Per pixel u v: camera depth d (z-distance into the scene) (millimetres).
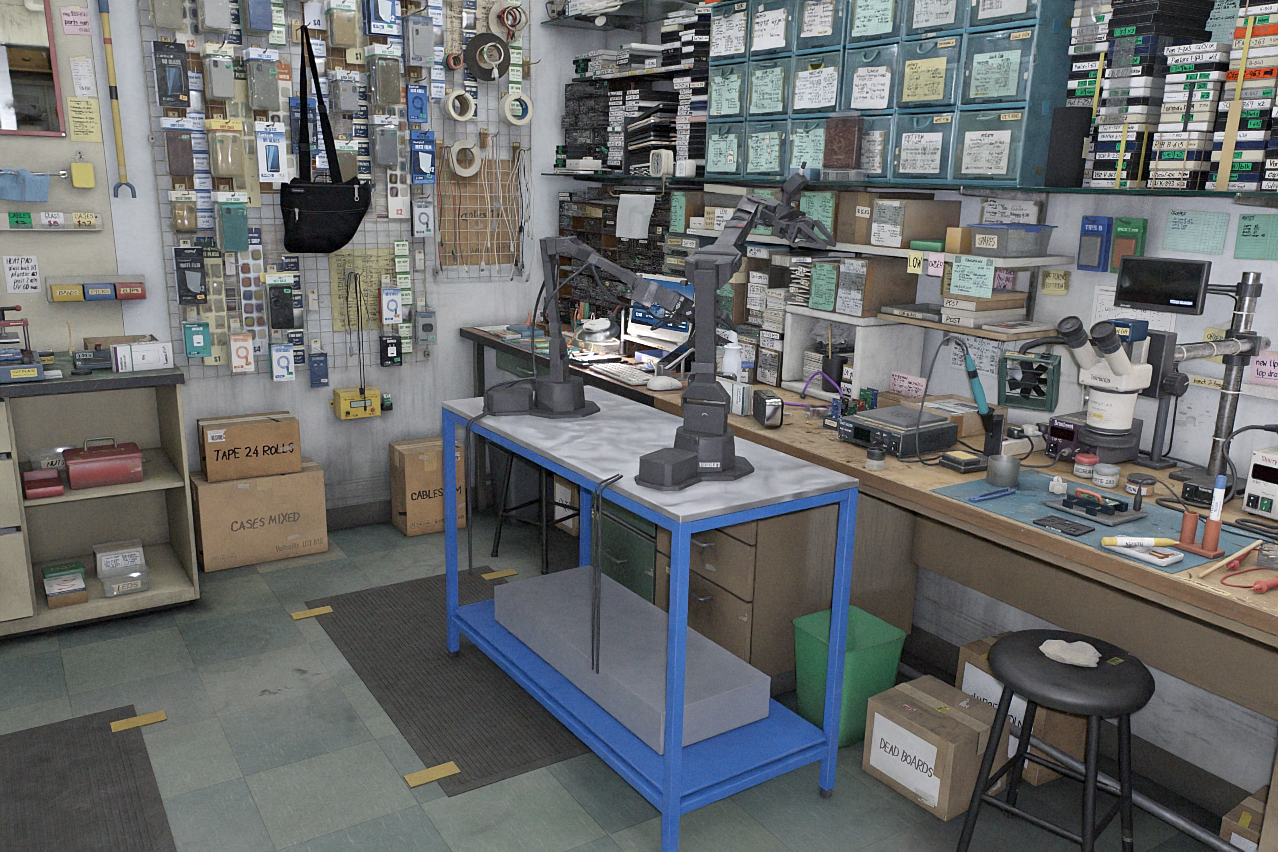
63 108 3162
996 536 1956
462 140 3800
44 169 3171
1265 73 1864
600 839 2153
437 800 2272
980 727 2266
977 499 1978
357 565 3588
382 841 2132
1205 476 2060
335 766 2392
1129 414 1858
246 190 3468
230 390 3607
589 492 3057
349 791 2298
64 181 3205
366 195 3497
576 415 2598
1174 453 2285
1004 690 1998
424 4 3667
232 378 3602
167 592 3162
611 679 2321
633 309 3382
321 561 3617
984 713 2326
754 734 2280
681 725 1996
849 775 2405
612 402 2783
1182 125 1983
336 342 3769
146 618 3141
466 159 3863
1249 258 2105
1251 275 2027
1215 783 2296
